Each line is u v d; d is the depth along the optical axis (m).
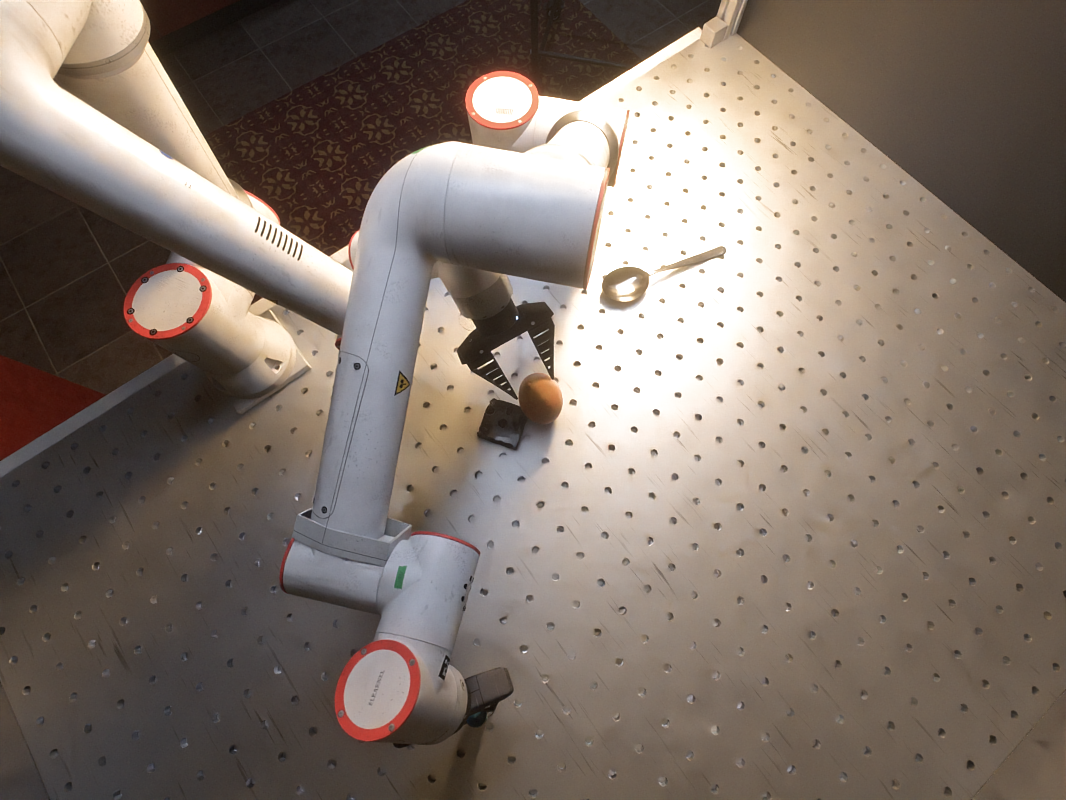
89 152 0.394
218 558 0.807
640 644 0.771
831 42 0.996
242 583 0.796
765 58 1.124
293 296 0.542
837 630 0.777
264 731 0.736
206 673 0.758
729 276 0.960
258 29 2.353
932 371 0.903
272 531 0.820
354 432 0.497
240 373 0.813
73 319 1.911
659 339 0.921
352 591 0.504
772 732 0.736
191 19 2.212
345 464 0.499
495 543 0.815
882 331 0.926
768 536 0.818
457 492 0.839
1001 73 0.818
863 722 0.740
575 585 0.796
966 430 0.871
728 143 1.054
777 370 0.904
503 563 0.806
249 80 2.261
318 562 0.507
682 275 0.961
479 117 0.785
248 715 0.742
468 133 2.174
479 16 2.379
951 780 0.719
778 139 1.057
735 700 0.748
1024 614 0.784
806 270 0.964
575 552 0.811
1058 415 0.879
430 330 0.926
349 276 0.584
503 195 0.454
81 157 0.392
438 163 0.460
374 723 0.432
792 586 0.796
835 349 0.916
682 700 0.748
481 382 0.896
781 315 0.943
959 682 0.756
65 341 1.884
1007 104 0.836
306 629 0.777
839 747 0.731
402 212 0.473
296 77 2.267
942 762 0.725
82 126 0.390
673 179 1.026
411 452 0.859
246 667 0.761
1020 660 0.765
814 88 1.079
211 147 2.151
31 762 0.721
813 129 1.065
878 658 0.765
